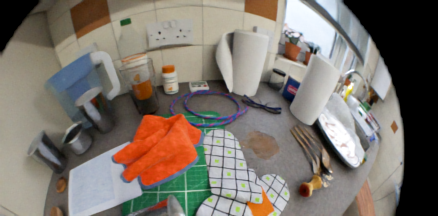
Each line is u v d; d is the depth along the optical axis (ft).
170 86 1.261
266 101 1.251
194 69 1.404
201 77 1.510
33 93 0.501
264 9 0.671
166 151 0.681
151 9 0.699
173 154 0.724
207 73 1.468
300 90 0.916
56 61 0.702
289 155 0.819
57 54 0.654
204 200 0.659
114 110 1.266
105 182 0.754
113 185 0.742
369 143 0.796
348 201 0.476
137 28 0.852
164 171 0.768
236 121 1.046
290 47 1.122
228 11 0.777
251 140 0.918
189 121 1.048
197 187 0.720
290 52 1.190
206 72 1.455
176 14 0.799
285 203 0.612
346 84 1.356
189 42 1.041
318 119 0.952
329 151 0.807
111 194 0.704
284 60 1.221
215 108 1.160
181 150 0.732
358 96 1.464
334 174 0.661
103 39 0.824
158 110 1.182
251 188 0.647
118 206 0.663
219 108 1.159
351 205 2.265
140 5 0.626
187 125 0.953
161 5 0.680
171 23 0.825
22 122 0.420
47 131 0.797
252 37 0.750
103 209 0.642
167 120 0.924
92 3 0.373
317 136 0.927
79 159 0.883
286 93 1.271
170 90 1.303
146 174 0.771
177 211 0.608
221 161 0.803
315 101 0.791
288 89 1.211
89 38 0.735
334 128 0.935
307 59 1.256
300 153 0.822
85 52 0.806
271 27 0.870
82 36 0.670
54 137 0.913
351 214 2.027
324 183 0.600
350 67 1.090
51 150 0.649
